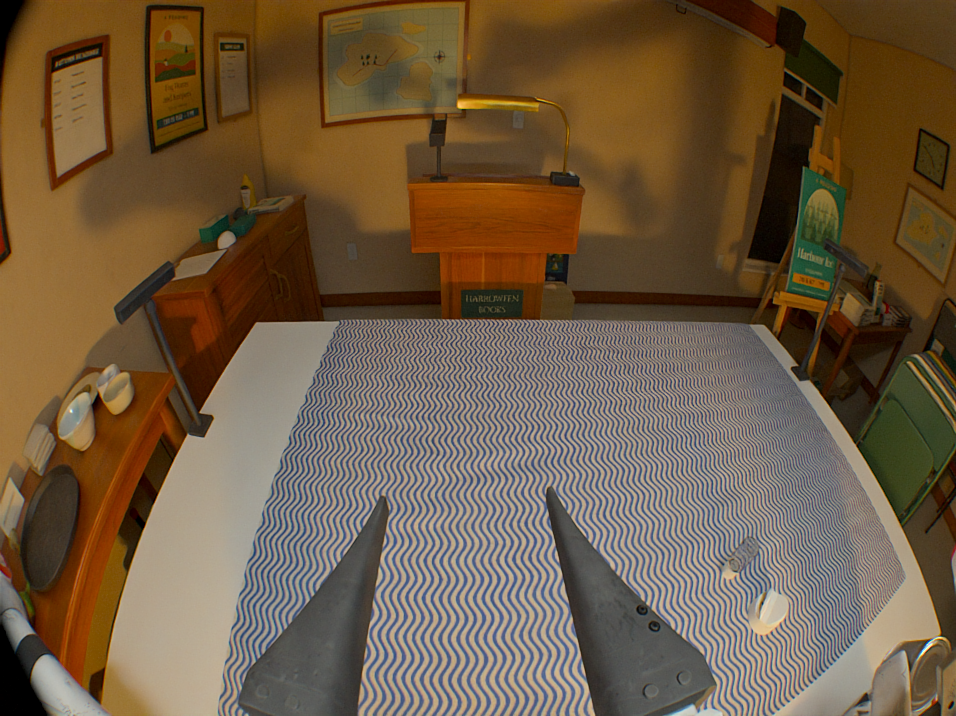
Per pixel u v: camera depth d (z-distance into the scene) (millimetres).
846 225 2247
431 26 1704
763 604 383
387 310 2577
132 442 481
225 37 1190
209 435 617
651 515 583
